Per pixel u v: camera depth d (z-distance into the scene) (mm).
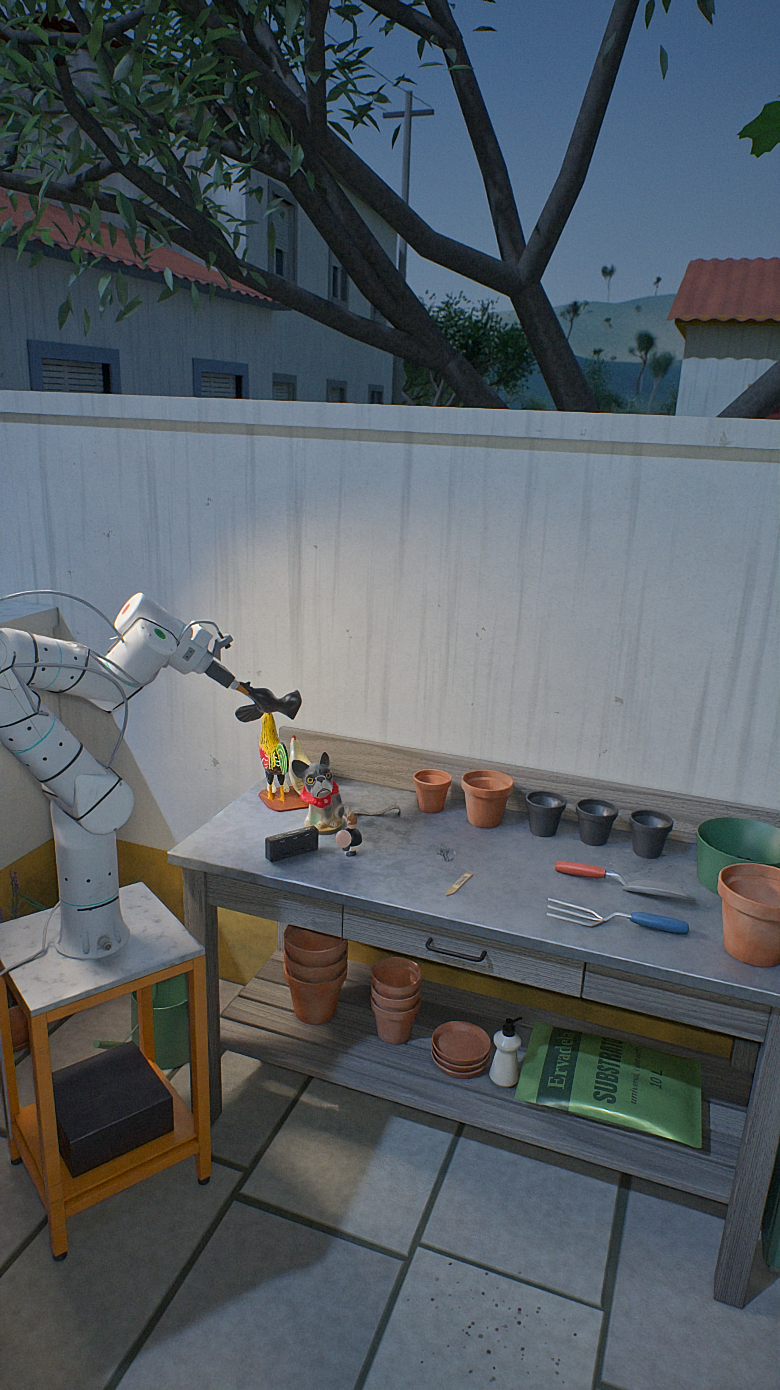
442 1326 1844
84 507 2615
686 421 1965
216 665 2026
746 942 1714
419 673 2384
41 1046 1778
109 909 1921
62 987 1814
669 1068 2173
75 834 1851
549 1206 2131
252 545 2454
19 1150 2083
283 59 3799
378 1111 2398
